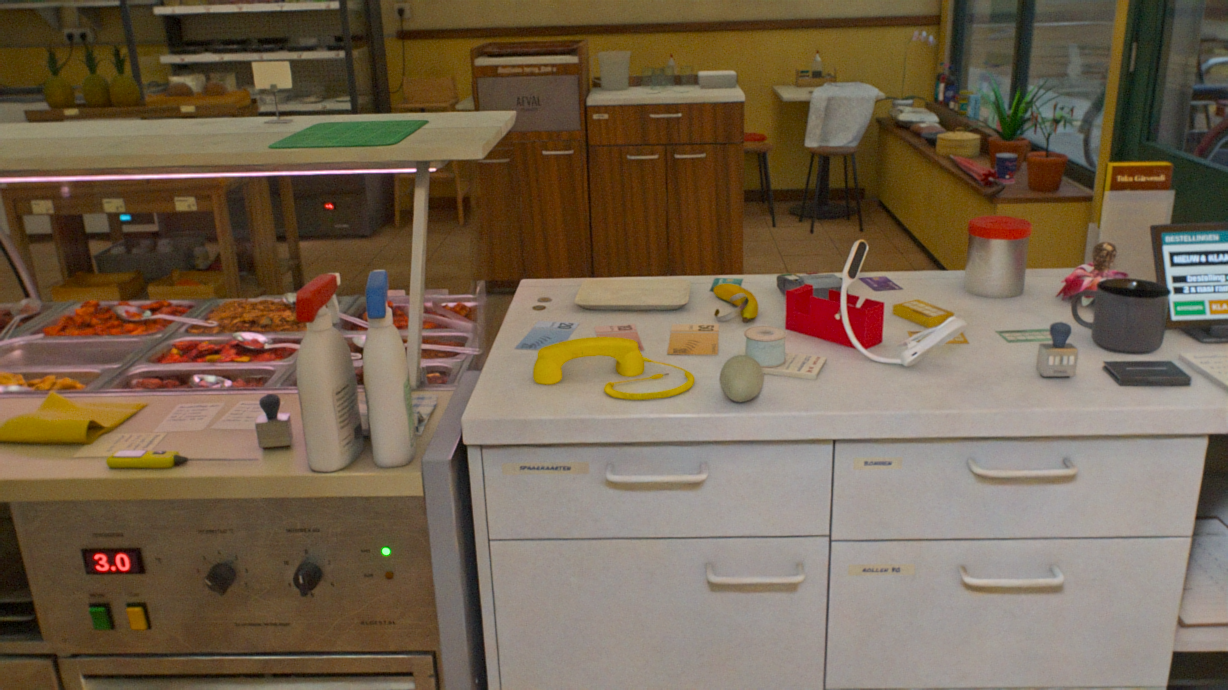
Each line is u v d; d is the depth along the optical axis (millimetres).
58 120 4569
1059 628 1485
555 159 4655
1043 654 1500
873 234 5834
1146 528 1429
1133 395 1381
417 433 1517
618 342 1484
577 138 4621
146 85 6437
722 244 4764
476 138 1772
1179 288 1579
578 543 1459
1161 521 1425
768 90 6487
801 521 1439
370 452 1466
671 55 6319
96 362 2220
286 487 1414
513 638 1514
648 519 1444
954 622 1486
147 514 1451
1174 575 1452
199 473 1419
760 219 6255
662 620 1497
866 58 6408
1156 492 1410
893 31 6352
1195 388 1397
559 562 1470
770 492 1425
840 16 6334
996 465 1403
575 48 4585
